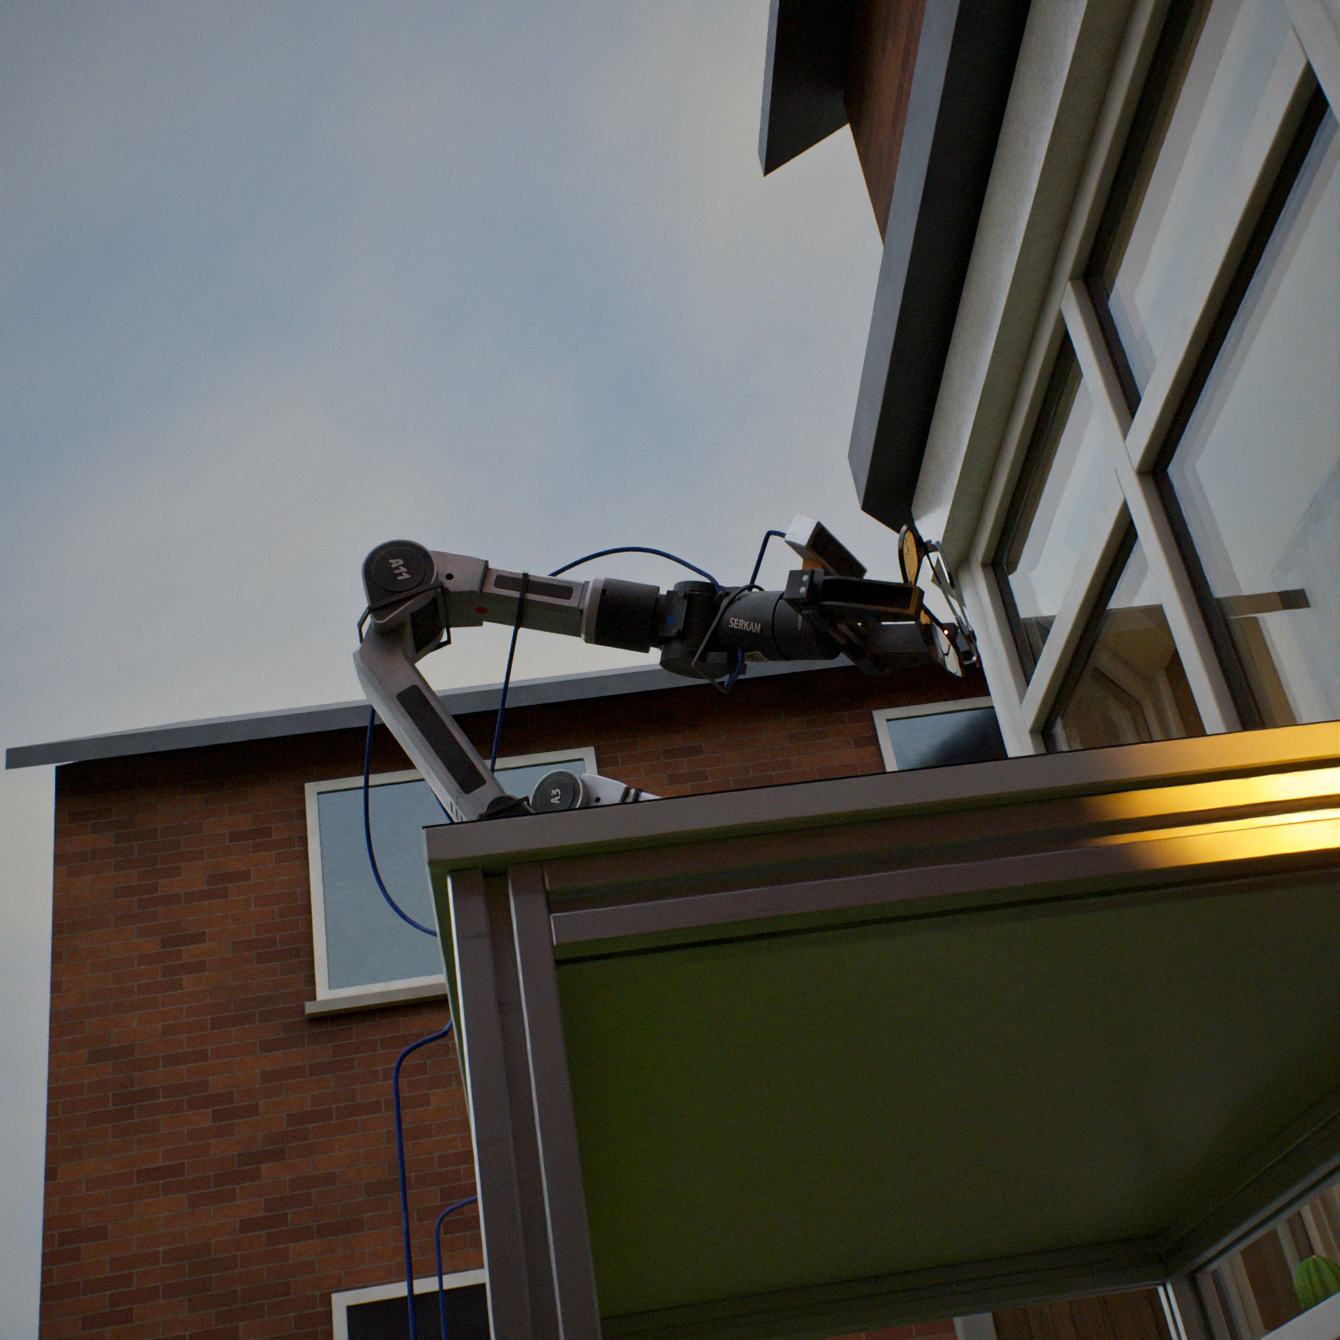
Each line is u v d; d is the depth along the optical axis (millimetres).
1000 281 2692
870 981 1138
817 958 1086
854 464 3465
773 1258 1829
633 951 907
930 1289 2004
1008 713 3132
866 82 5785
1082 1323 5352
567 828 896
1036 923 1093
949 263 2882
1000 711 3153
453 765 1381
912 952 1104
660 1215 1593
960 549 3261
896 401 3174
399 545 1459
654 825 899
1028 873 909
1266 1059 1452
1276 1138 1695
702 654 1452
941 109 2596
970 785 921
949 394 3052
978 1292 1995
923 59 2644
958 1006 1211
